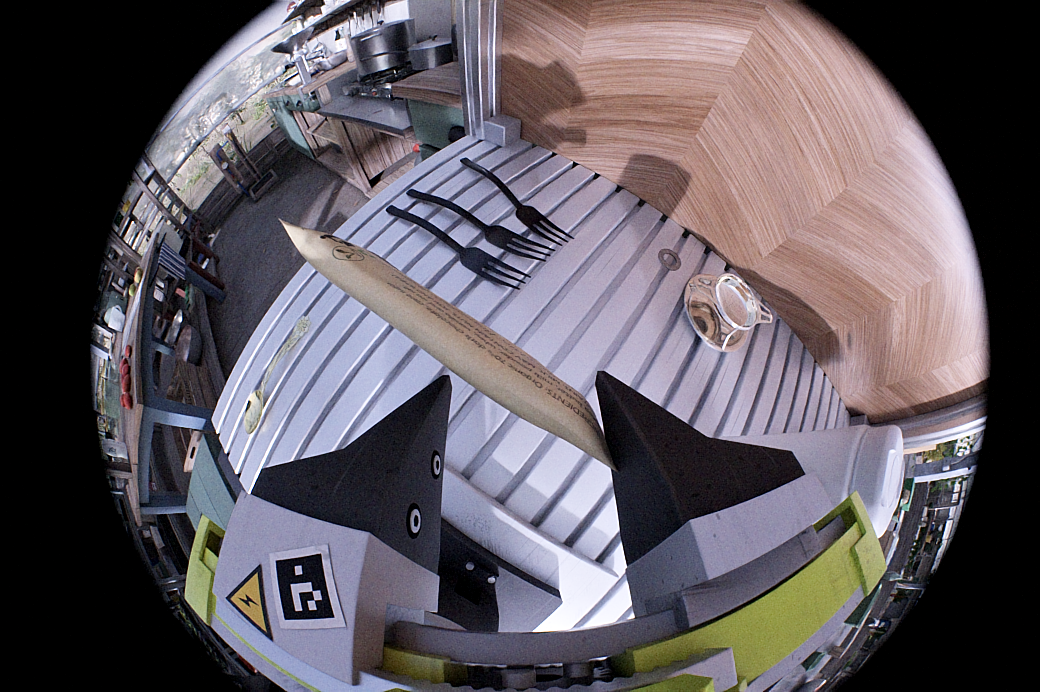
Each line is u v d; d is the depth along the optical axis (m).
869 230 0.105
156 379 0.734
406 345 0.229
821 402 0.259
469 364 0.072
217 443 0.467
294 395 0.205
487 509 0.188
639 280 0.267
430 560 0.052
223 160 0.750
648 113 0.193
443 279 0.248
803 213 0.163
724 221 0.248
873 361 0.179
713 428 0.235
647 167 0.257
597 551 0.198
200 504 0.326
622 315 0.255
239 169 1.071
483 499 0.190
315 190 1.334
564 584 0.176
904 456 0.391
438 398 0.076
